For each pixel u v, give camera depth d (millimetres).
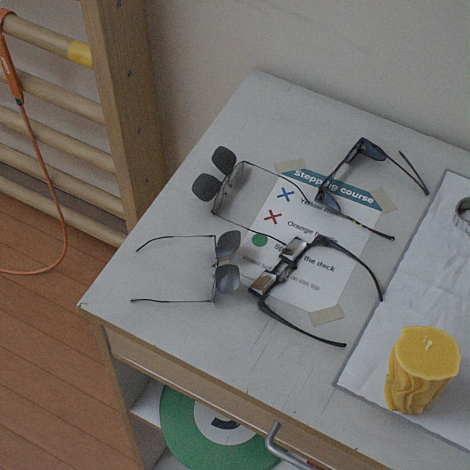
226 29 1301
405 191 1166
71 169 1933
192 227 1147
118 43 1294
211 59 1375
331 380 1018
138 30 1333
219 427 1357
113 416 1831
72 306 1984
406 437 976
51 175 1783
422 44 1124
